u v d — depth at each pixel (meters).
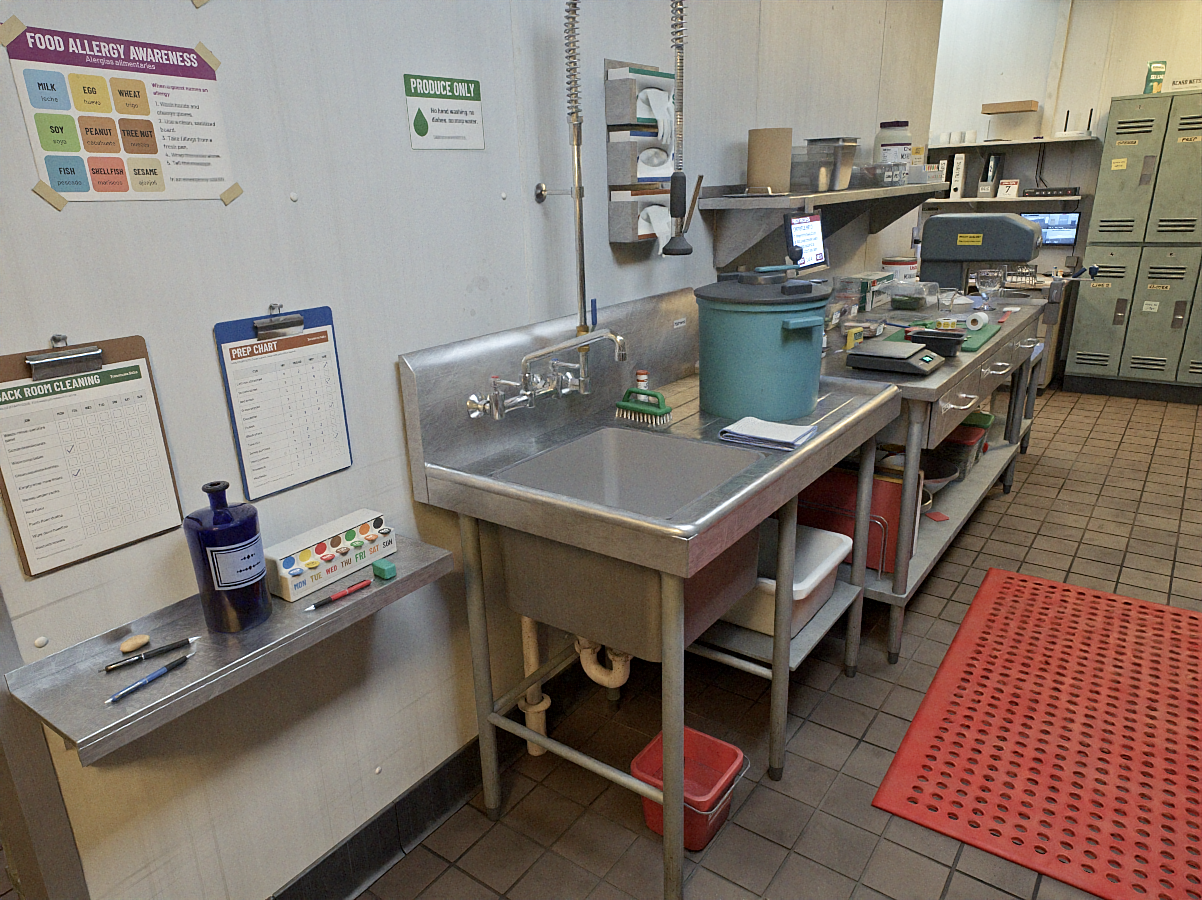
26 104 1.105
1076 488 3.964
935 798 2.047
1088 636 2.728
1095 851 1.872
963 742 2.225
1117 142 5.074
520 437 1.950
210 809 1.510
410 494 1.774
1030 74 5.571
